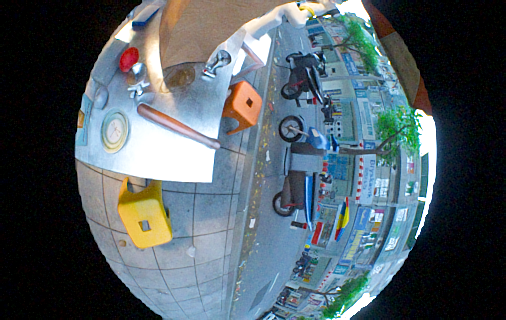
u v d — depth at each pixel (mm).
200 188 819
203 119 298
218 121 338
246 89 725
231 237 1057
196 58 233
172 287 351
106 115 66
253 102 790
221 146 971
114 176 275
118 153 113
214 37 171
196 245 727
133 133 147
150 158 187
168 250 510
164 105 205
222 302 762
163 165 214
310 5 243
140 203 261
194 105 271
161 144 209
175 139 238
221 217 969
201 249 758
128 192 259
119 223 226
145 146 175
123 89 99
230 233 1049
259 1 83
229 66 348
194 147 282
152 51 131
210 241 848
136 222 224
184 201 703
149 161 184
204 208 836
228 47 330
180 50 167
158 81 177
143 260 274
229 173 1049
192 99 264
